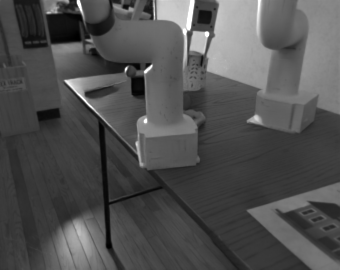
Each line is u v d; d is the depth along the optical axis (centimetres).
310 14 97.2
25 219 175.8
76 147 254.5
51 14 782.3
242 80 129.9
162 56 62.0
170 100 65.9
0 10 262.7
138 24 61.8
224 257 147.2
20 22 270.9
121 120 94.0
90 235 162.6
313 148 74.8
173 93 65.5
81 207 183.7
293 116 81.9
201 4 90.0
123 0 78.4
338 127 85.4
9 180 212.5
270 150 74.4
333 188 60.0
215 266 142.6
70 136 274.1
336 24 90.9
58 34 804.9
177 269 141.6
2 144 263.0
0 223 173.5
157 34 60.8
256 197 58.0
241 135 82.4
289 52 79.3
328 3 91.7
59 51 662.1
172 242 156.5
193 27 93.3
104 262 146.4
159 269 141.9
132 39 61.2
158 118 67.5
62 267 144.7
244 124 88.9
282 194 58.7
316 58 98.5
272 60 82.5
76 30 819.9
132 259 147.5
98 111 101.5
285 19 68.3
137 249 152.9
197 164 69.3
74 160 235.0
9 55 273.9
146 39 61.0
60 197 193.3
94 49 624.7
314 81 100.8
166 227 166.3
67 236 162.5
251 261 44.6
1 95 264.0
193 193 59.5
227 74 137.6
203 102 107.0
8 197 195.0
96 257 149.2
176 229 164.8
